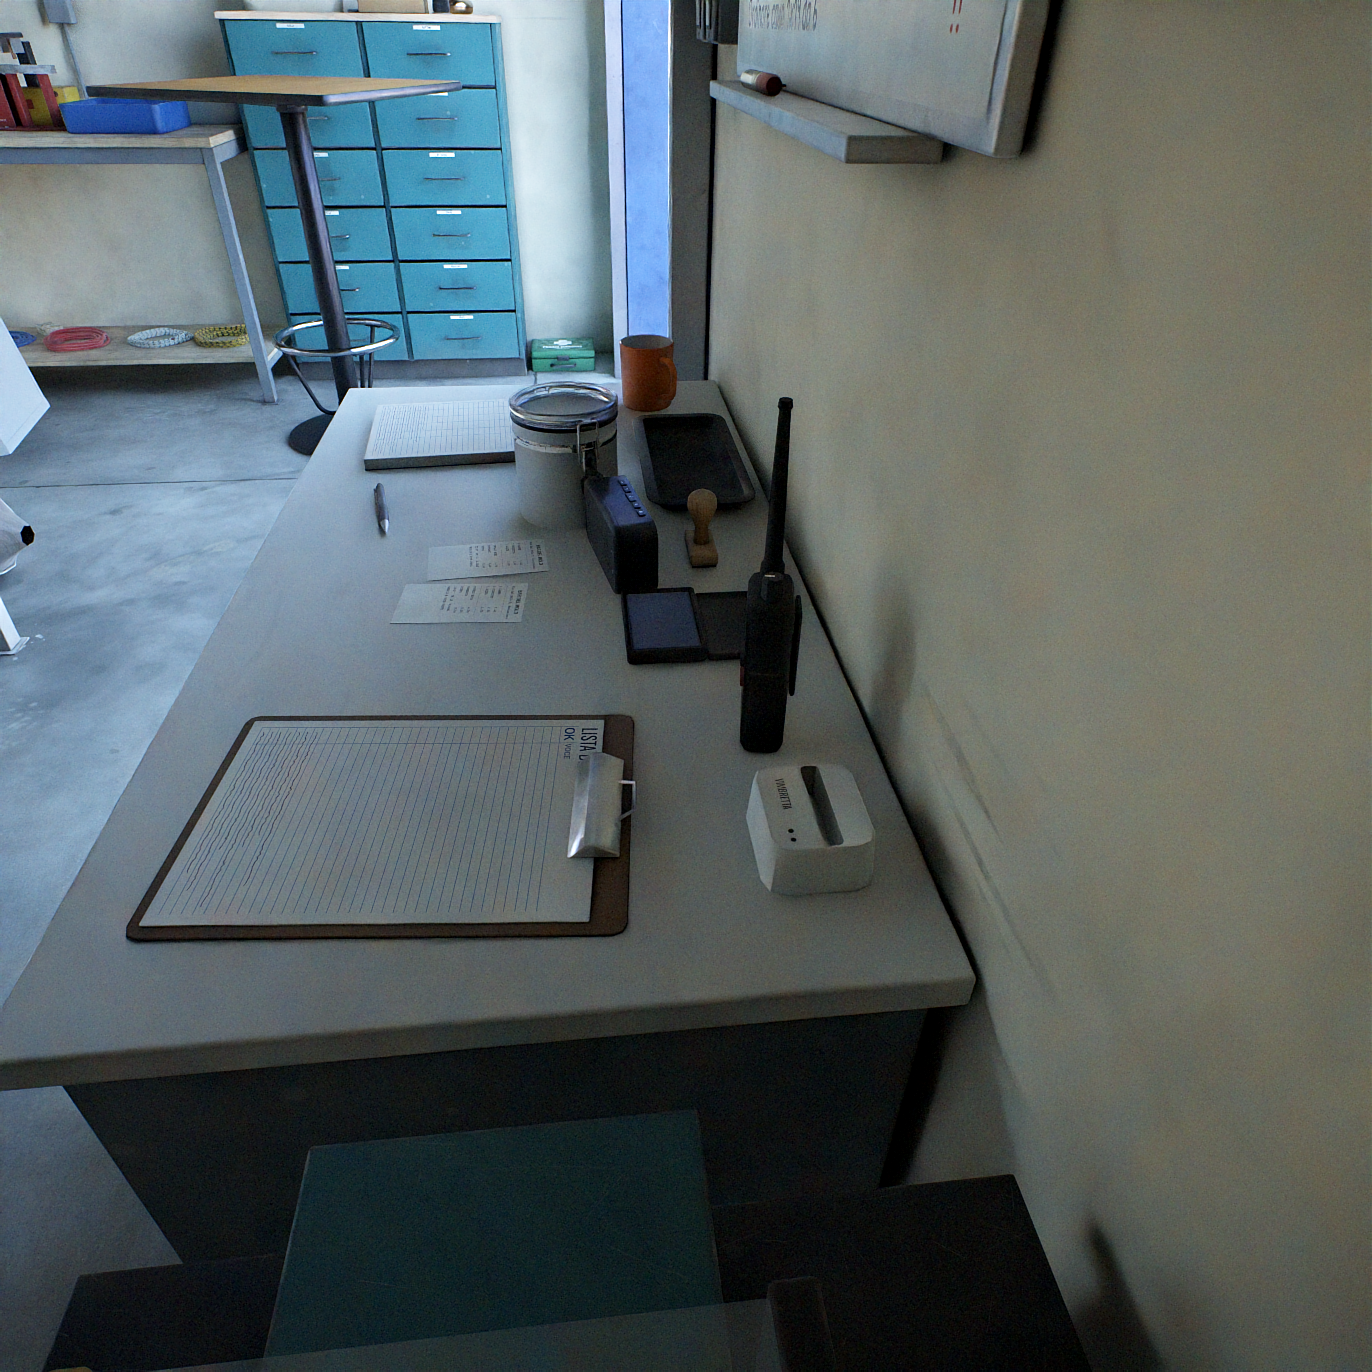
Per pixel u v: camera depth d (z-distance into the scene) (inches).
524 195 149.77
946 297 22.38
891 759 28.45
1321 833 11.64
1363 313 10.61
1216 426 13.15
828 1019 23.17
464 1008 21.33
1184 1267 14.97
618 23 125.57
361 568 38.27
